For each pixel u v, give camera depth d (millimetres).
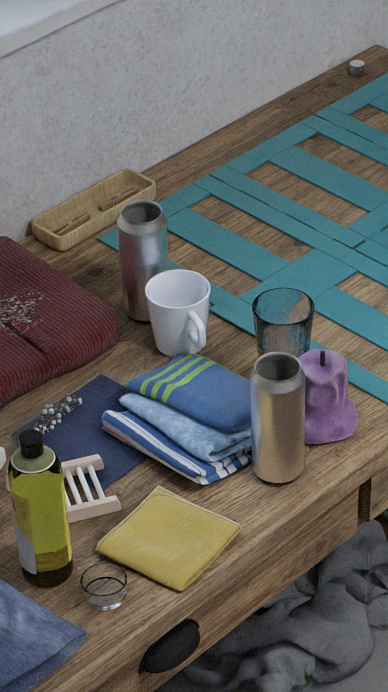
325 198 2761
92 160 2706
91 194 2719
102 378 2435
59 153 2642
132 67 2672
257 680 2824
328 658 2864
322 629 2880
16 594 2124
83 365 2447
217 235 2674
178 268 2612
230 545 2219
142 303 2495
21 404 2393
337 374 2295
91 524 2236
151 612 2135
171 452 2289
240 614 2339
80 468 2286
